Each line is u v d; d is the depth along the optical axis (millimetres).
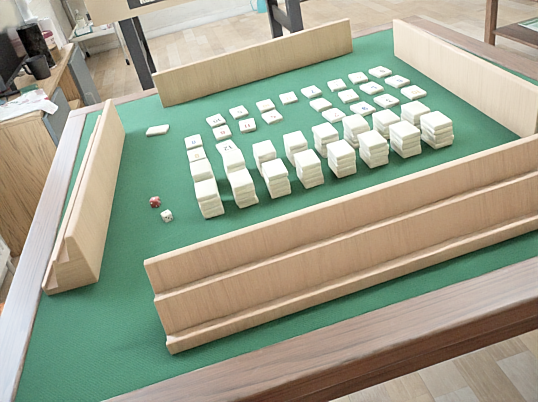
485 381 1150
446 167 479
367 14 3939
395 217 480
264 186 655
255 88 968
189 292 445
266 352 423
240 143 778
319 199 604
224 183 684
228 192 661
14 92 2002
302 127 780
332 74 946
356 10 4107
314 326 439
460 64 724
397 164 633
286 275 459
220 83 985
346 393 498
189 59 3910
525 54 2656
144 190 714
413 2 3955
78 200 578
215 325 443
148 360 446
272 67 998
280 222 462
